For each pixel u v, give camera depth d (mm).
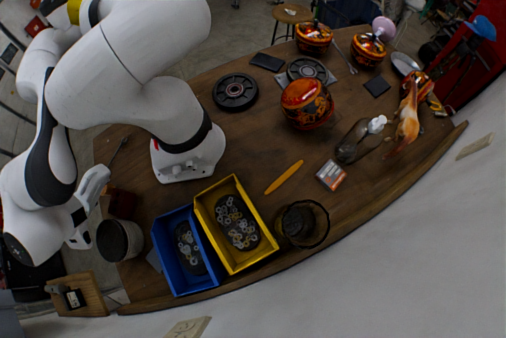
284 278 292
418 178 345
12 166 127
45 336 122
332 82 514
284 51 577
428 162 351
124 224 394
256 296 261
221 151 479
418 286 89
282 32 1827
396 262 145
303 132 483
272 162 468
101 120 195
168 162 410
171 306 321
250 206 363
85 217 281
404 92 427
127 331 216
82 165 1600
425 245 131
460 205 130
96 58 136
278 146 478
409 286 97
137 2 134
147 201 470
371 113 480
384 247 196
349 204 417
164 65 199
